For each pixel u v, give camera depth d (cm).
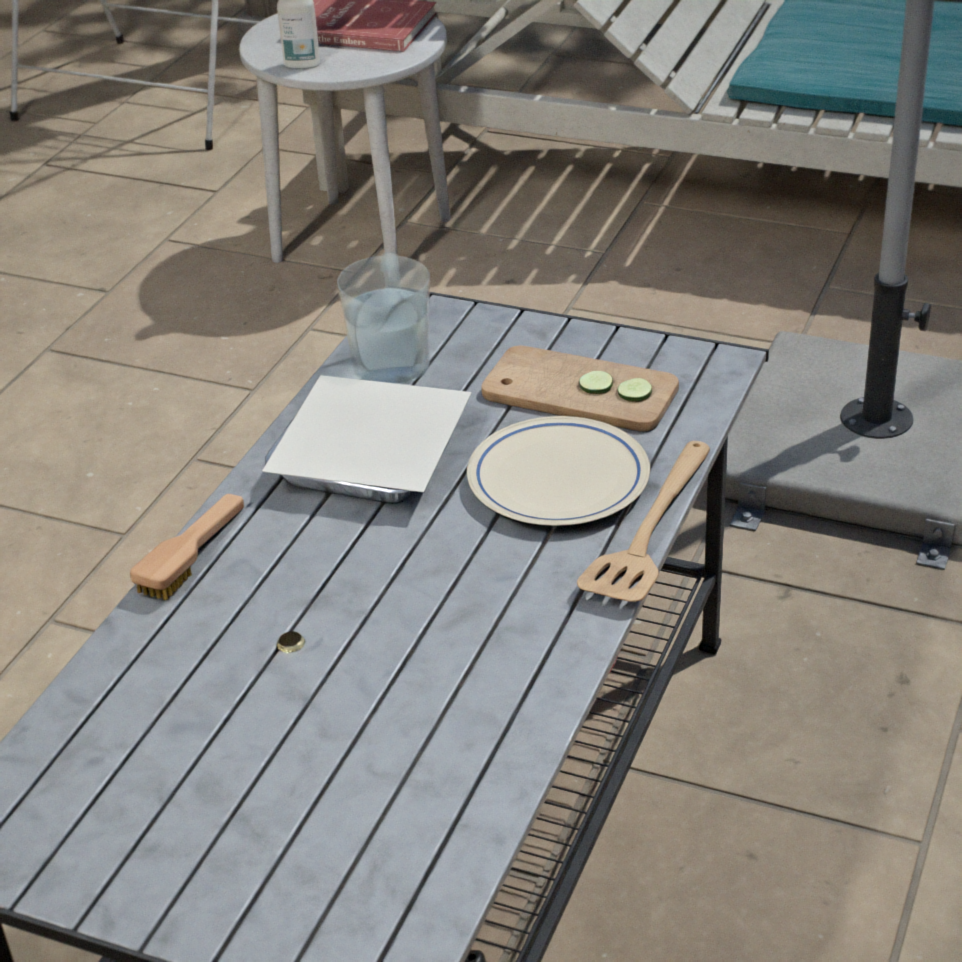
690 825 236.1
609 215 372.7
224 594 200.8
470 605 197.3
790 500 286.2
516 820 171.5
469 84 428.9
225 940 161.7
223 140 409.8
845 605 270.2
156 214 382.3
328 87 327.4
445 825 171.4
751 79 341.1
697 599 249.7
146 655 193.1
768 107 340.8
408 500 213.3
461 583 200.4
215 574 203.7
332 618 196.6
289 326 342.6
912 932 220.4
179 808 174.8
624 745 248.6
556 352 235.2
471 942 160.7
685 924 223.0
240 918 163.7
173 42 457.7
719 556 251.9
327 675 189.9
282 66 333.2
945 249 354.8
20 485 304.7
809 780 241.7
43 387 329.2
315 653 192.1
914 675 257.2
